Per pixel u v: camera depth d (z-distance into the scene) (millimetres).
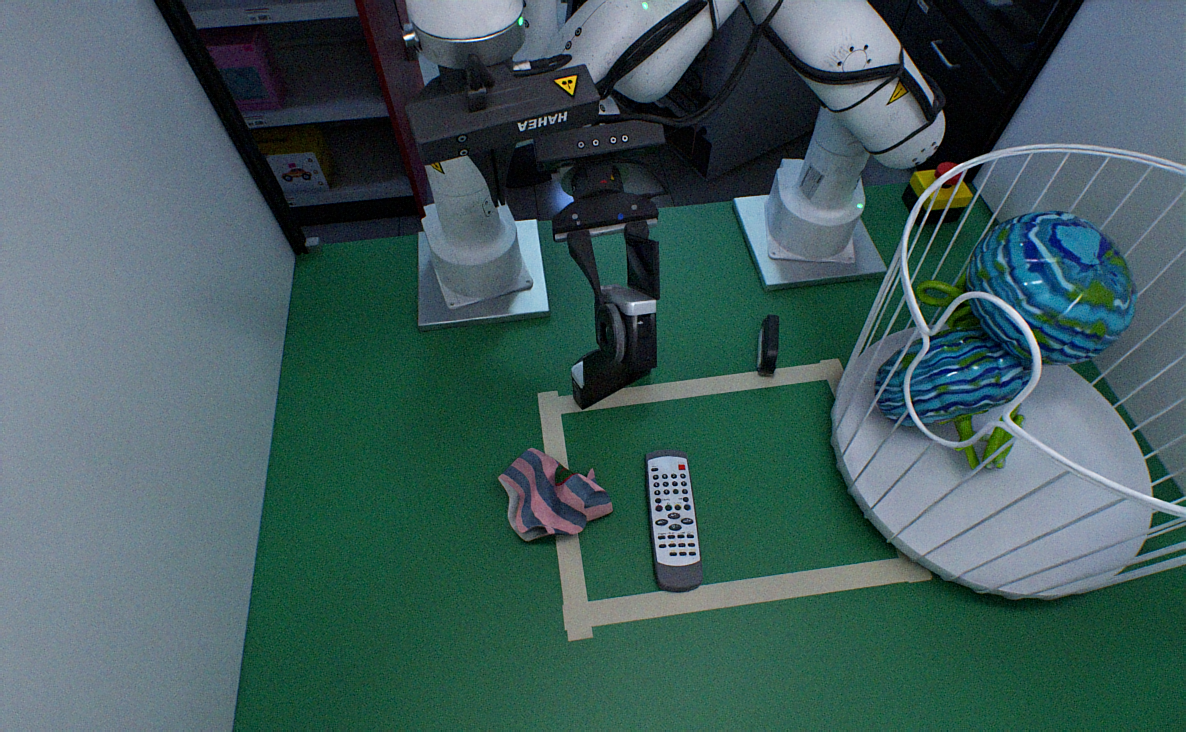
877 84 615
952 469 803
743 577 736
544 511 771
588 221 662
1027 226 653
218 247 754
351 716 662
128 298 574
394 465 812
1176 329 772
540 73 456
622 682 678
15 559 422
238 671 680
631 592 727
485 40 422
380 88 1786
